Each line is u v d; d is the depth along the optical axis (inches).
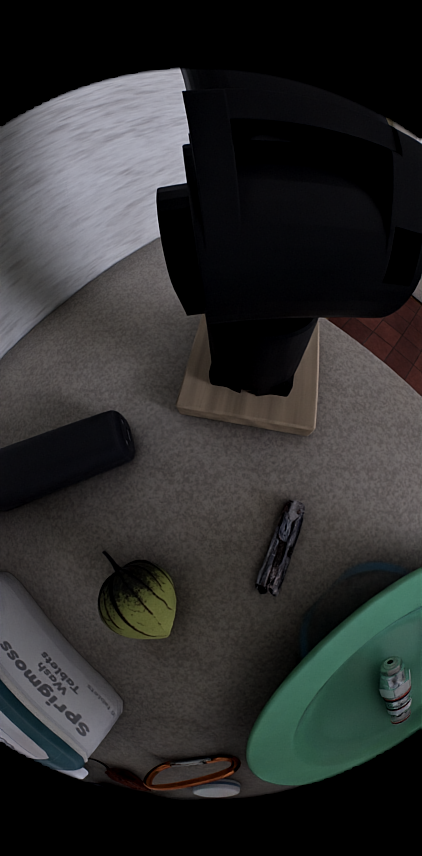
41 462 5.54
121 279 9.27
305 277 2.05
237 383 5.91
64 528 6.35
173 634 5.22
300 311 2.60
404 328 47.11
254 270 2.01
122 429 5.95
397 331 47.02
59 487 6.05
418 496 5.50
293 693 3.45
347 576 5.19
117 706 4.21
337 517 5.69
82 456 5.56
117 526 6.23
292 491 6.03
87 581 5.84
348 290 2.15
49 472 5.51
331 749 2.89
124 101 3.40
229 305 2.43
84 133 4.12
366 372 6.79
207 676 4.76
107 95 2.72
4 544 6.36
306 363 6.40
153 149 6.23
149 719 4.32
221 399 6.33
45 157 4.17
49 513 6.53
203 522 6.05
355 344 7.13
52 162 4.52
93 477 6.73
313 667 3.59
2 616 4.26
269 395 6.22
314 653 3.62
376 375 6.73
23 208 5.32
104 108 3.38
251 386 5.81
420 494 5.51
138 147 5.83
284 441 6.45
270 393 6.18
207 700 4.49
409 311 48.56
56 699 3.17
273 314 2.69
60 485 5.94
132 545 6.04
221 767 3.30
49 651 4.44
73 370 8.00
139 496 6.42
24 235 6.16
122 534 6.16
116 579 4.49
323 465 6.13
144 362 7.72
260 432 6.60
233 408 6.22
